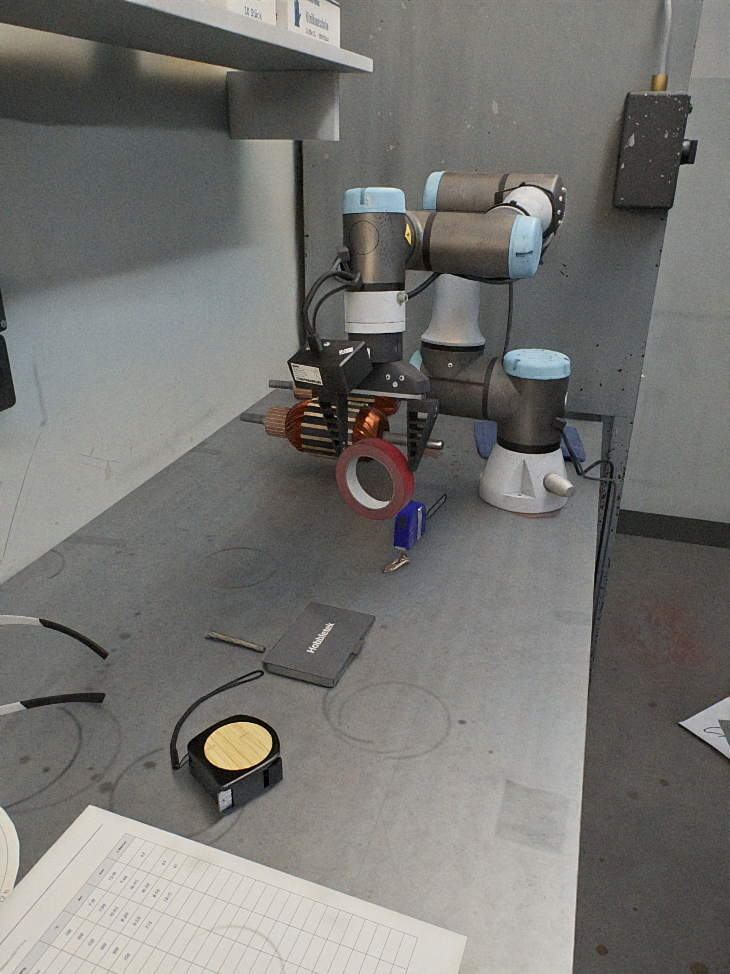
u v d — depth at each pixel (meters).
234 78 1.233
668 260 2.450
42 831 0.568
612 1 1.280
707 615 2.367
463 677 0.737
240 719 0.639
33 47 0.835
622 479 1.594
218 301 1.320
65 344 0.950
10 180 0.828
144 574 0.904
